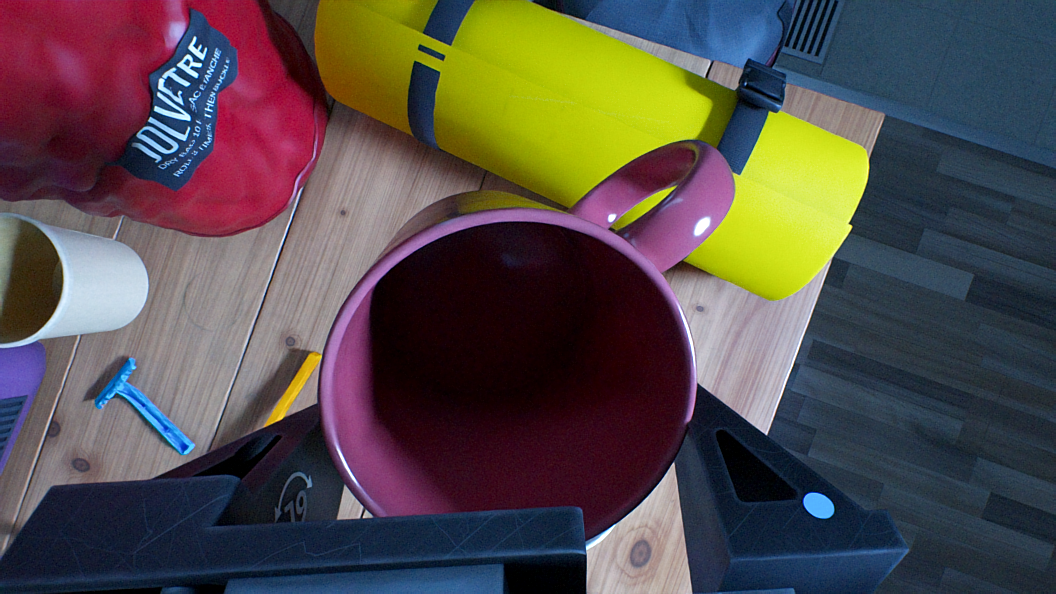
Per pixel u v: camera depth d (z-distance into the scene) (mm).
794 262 345
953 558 1156
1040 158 1152
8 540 489
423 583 79
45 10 225
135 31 266
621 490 133
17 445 488
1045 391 1148
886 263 1172
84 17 240
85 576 80
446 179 466
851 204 335
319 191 473
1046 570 1143
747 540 103
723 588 109
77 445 484
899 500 1164
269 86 378
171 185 339
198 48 306
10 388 436
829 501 108
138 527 85
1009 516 1149
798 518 106
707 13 592
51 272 477
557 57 349
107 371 484
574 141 347
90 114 269
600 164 349
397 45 351
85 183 298
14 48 225
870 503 1168
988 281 1158
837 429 1175
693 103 345
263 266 475
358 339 146
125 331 483
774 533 104
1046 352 1149
